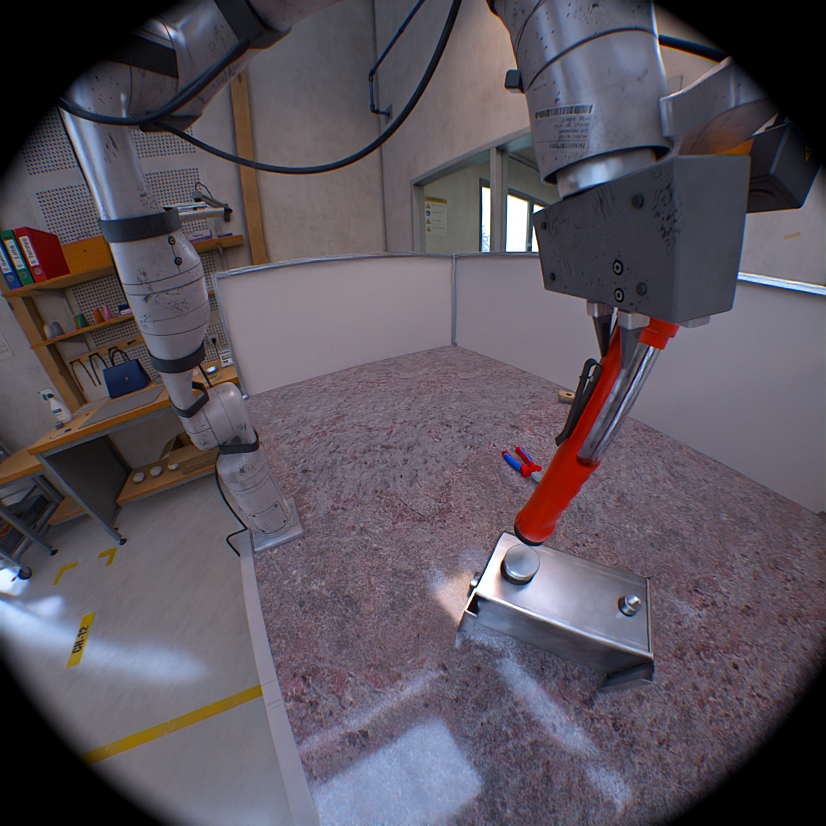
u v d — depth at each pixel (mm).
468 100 907
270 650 300
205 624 893
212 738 513
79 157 88
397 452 746
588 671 254
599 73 54
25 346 876
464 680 273
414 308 1424
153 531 1318
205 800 353
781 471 418
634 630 216
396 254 1203
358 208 1860
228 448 366
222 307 889
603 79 55
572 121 72
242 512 427
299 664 288
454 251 2554
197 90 87
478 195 2354
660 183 58
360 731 217
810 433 345
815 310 288
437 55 92
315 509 568
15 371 872
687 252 64
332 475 668
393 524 533
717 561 338
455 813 139
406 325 1447
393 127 128
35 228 693
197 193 966
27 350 891
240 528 510
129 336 1320
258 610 357
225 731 544
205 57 89
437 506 572
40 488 1087
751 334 431
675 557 374
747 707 146
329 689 261
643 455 659
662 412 734
